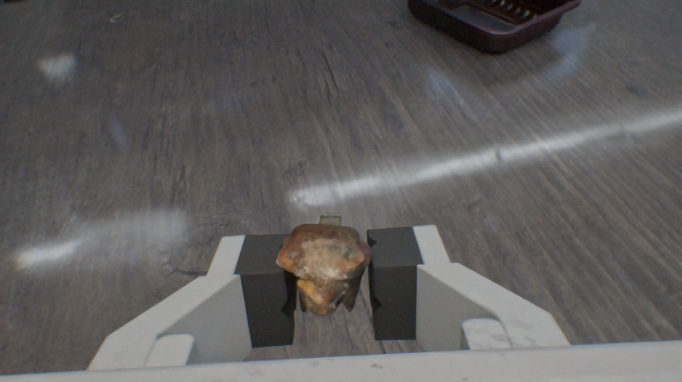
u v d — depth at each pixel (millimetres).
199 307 81
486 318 73
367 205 403
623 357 55
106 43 643
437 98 505
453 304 83
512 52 558
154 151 474
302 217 399
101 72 590
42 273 376
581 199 392
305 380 54
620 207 383
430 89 517
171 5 716
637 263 346
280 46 607
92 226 408
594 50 549
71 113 531
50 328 341
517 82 515
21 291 365
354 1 684
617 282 336
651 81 499
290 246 71
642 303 323
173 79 567
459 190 408
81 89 565
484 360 56
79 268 377
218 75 567
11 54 638
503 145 445
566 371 53
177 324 77
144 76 577
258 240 101
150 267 373
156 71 583
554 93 497
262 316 94
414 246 95
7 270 381
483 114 480
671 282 333
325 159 448
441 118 480
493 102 493
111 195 433
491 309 75
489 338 69
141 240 393
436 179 420
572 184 404
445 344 88
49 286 367
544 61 540
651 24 580
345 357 58
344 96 519
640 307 322
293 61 578
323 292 71
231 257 95
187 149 473
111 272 372
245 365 58
